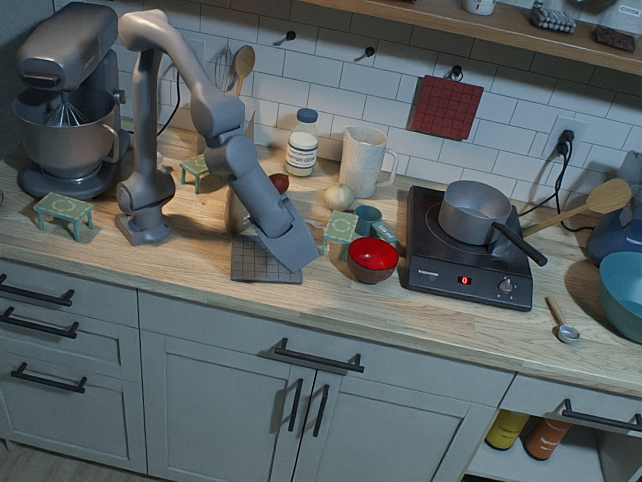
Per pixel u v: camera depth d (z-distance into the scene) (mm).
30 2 1574
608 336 1316
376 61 1528
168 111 1701
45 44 1199
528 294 1329
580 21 1389
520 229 1486
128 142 1581
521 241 1273
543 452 1587
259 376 1422
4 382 1602
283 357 1358
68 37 1234
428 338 1229
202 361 1421
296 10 1481
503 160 1639
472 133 1606
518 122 1568
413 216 1457
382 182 1567
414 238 1388
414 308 1292
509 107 1547
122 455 1727
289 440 1543
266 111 1657
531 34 1239
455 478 1538
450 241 1401
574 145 1577
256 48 1554
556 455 1637
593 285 1452
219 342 1360
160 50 1038
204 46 1568
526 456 1620
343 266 1363
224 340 1353
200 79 1011
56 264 1259
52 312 1387
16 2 1579
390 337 1240
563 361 1235
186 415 1560
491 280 1335
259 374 1417
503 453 1617
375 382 1363
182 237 1356
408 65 1522
